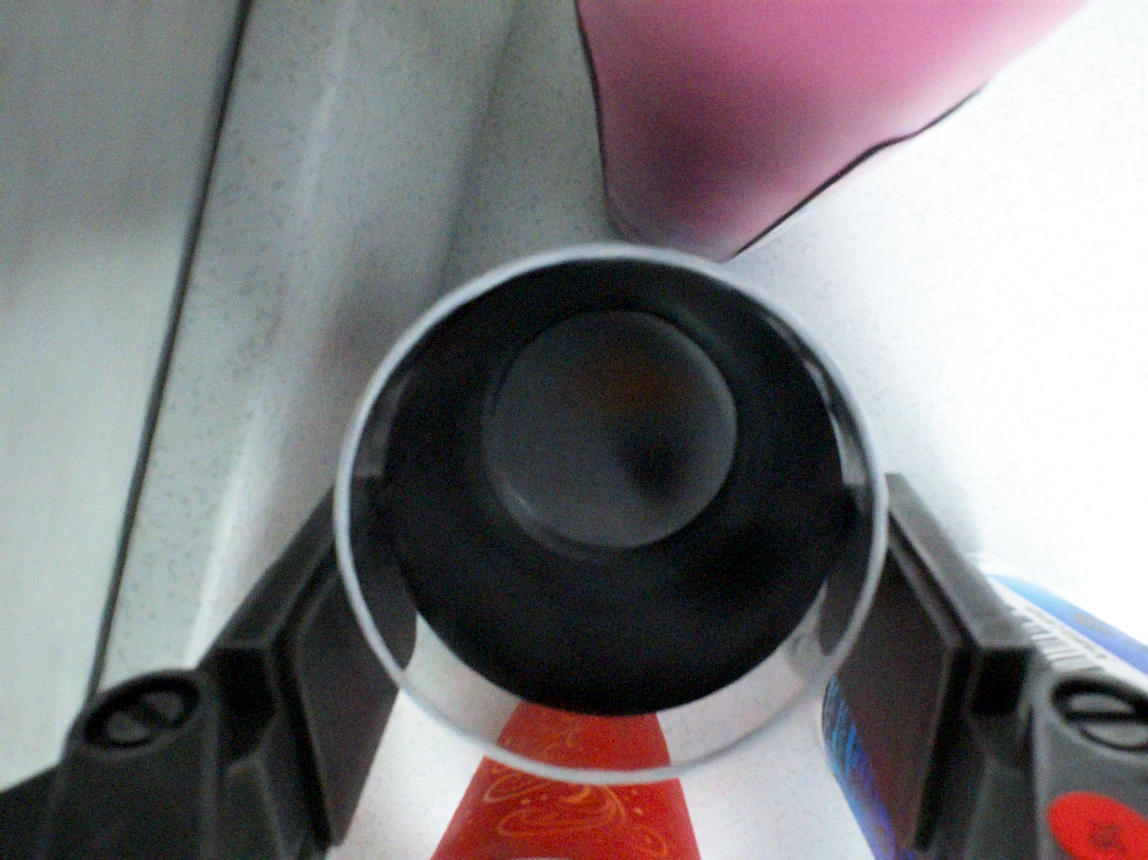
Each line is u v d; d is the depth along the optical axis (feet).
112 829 0.192
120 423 0.401
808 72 0.207
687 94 0.252
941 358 0.720
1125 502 0.732
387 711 0.350
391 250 0.554
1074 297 0.709
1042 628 0.477
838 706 0.568
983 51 0.193
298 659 0.253
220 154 0.397
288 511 0.507
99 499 0.403
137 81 0.339
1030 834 0.196
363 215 0.482
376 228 0.511
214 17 0.378
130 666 0.435
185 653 0.433
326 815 0.279
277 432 0.451
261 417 0.424
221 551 0.428
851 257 0.710
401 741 0.788
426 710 0.298
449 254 0.722
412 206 0.571
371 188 0.482
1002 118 0.690
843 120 0.235
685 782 0.784
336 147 0.415
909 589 0.278
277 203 0.399
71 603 0.406
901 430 0.730
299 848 0.280
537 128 0.704
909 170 0.699
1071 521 0.736
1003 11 0.175
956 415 0.726
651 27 0.220
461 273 0.724
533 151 0.707
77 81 0.307
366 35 0.410
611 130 0.382
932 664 0.258
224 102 0.407
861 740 0.334
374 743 0.331
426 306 0.694
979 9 0.173
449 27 0.534
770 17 0.188
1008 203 0.700
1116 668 0.416
